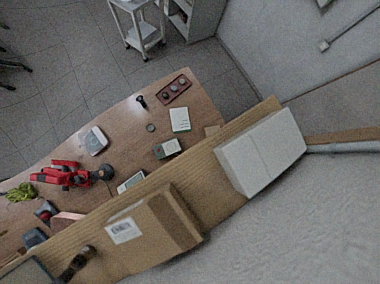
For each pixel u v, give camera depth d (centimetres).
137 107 77.1
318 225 15.6
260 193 34.0
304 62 105.1
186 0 130.7
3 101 125.2
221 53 187.1
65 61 143.2
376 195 13.2
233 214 32.6
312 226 16.3
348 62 71.6
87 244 25.1
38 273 22.2
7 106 125.5
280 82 144.9
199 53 180.6
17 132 125.2
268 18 105.1
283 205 25.0
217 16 147.6
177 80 82.4
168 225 22.6
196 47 180.6
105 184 70.3
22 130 126.5
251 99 189.5
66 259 23.7
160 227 22.4
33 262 22.4
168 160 78.2
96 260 25.1
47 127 133.9
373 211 12.2
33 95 131.8
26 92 130.3
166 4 164.2
